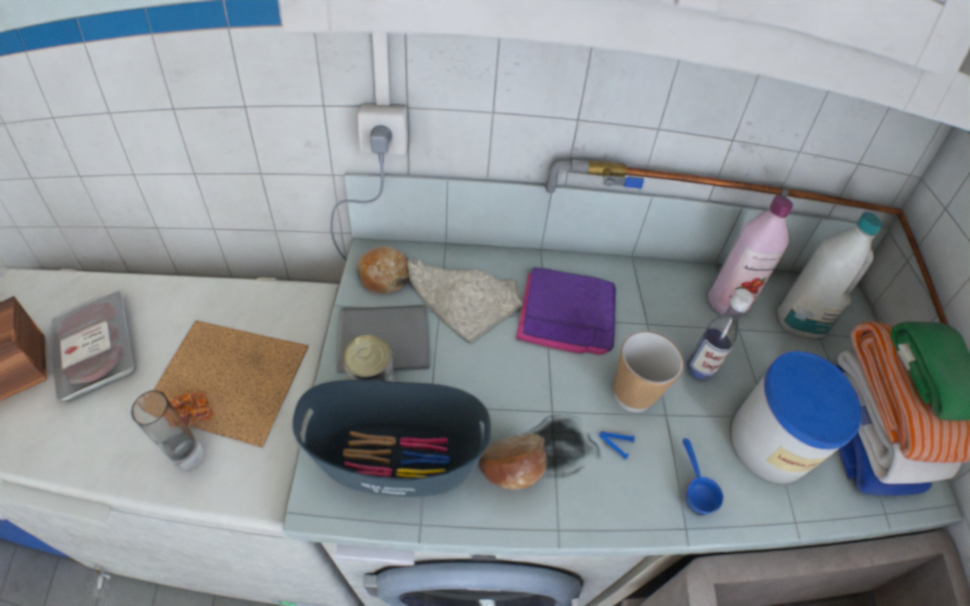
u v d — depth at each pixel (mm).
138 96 850
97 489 760
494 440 828
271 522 765
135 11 727
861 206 953
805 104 829
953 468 694
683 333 991
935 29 440
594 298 1013
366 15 514
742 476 801
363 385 759
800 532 737
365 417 814
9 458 769
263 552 898
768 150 910
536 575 929
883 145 870
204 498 776
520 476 712
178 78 829
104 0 710
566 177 992
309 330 1007
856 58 506
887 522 743
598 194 1002
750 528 743
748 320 1024
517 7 506
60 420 832
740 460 820
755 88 818
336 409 782
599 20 511
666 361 851
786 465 744
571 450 823
